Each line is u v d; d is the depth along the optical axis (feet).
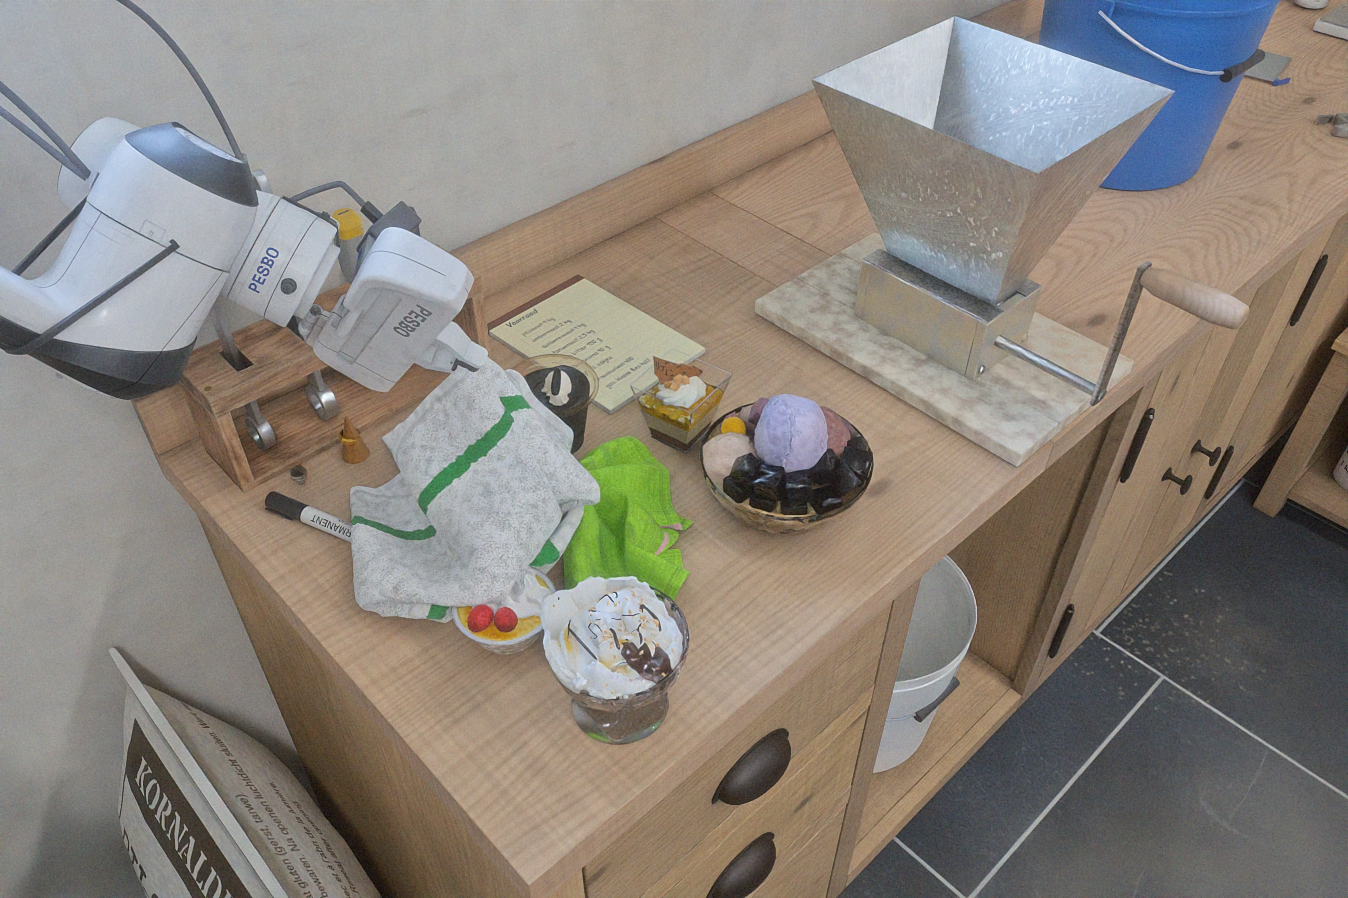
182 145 2.269
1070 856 5.560
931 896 5.401
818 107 5.085
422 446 3.034
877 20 5.175
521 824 2.595
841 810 4.338
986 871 5.498
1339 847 5.608
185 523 3.831
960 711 5.660
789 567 3.197
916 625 5.626
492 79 3.789
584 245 4.444
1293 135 5.240
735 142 4.788
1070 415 3.634
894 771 5.400
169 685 4.164
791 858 4.186
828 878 4.760
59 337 2.203
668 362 3.456
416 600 2.921
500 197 4.086
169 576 3.900
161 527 3.769
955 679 5.122
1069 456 4.792
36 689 3.749
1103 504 4.826
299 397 3.761
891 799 5.288
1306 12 6.388
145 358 2.313
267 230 2.592
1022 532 5.228
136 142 2.245
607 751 2.741
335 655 2.956
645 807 2.733
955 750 5.490
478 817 2.608
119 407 3.427
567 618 2.666
